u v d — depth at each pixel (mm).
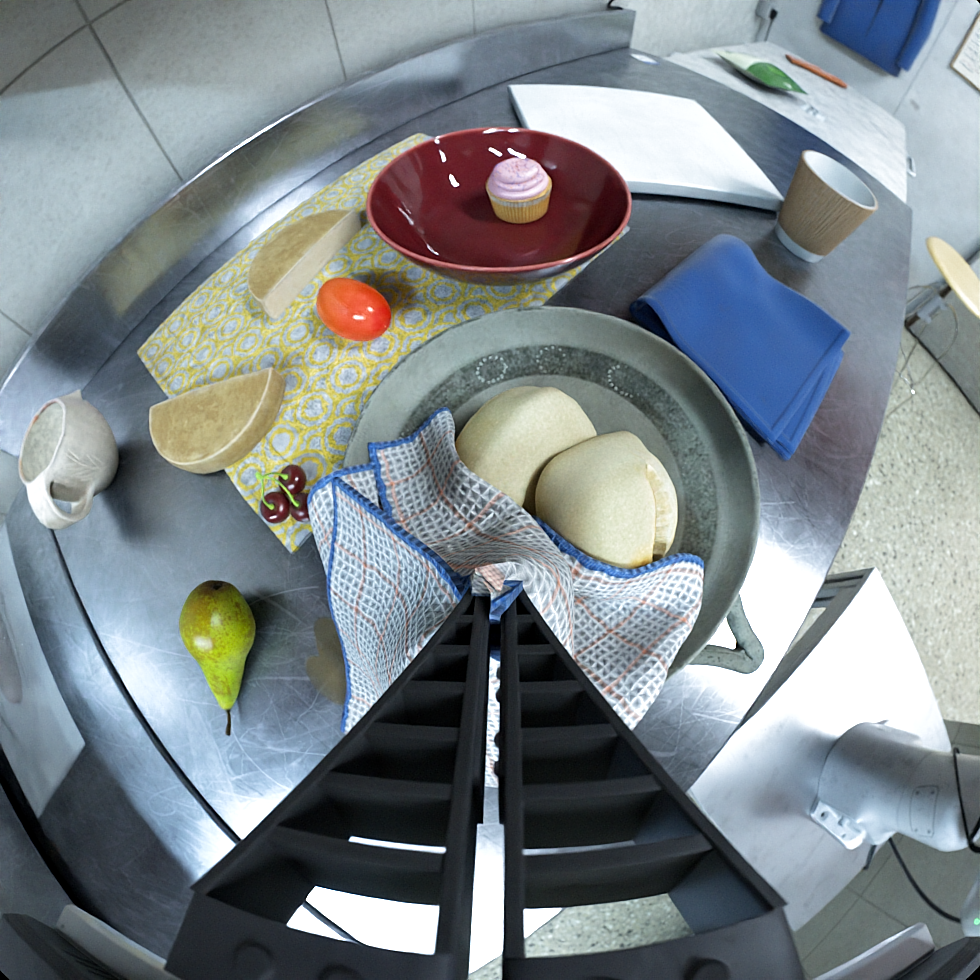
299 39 274
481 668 74
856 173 452
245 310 354
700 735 242
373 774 60
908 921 266
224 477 308
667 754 240
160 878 200
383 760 60
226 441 282
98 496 308
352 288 291
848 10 475
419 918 205
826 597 535
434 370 267
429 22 353
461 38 389
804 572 271
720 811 367
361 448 244
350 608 208
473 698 65
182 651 268
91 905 170
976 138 487
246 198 375
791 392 304
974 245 818
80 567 288
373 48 344
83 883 180
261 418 294
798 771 371
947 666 935
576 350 276
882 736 327
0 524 326
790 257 367
